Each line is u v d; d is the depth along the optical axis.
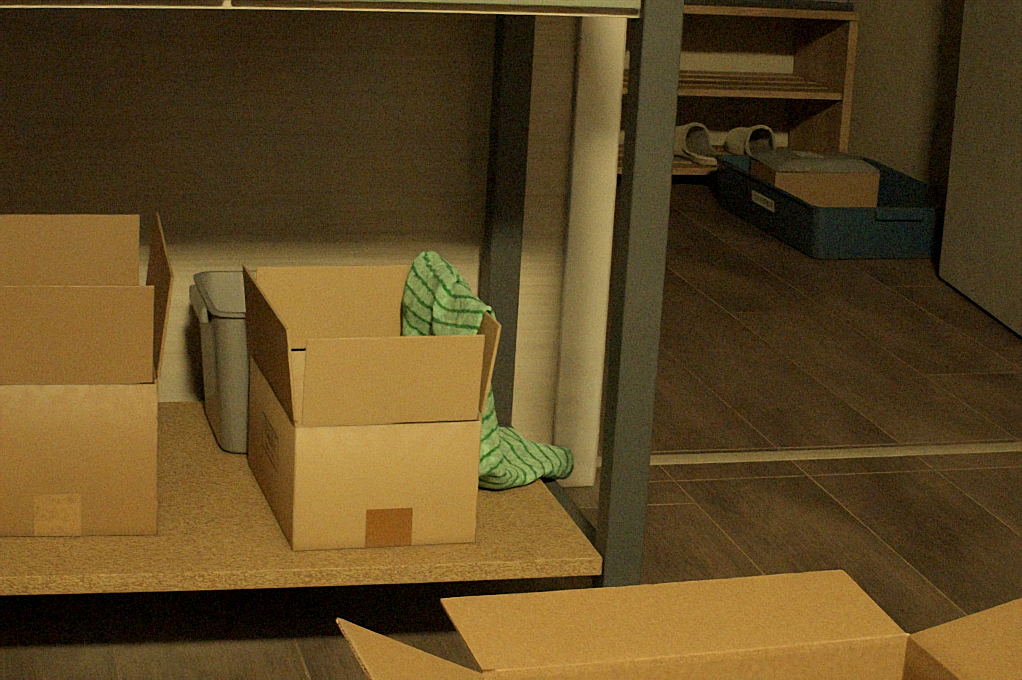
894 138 4.635
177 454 2.349
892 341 3.558
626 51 4.945
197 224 2.540
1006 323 3.674
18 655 2.124
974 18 3.834
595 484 2.761
